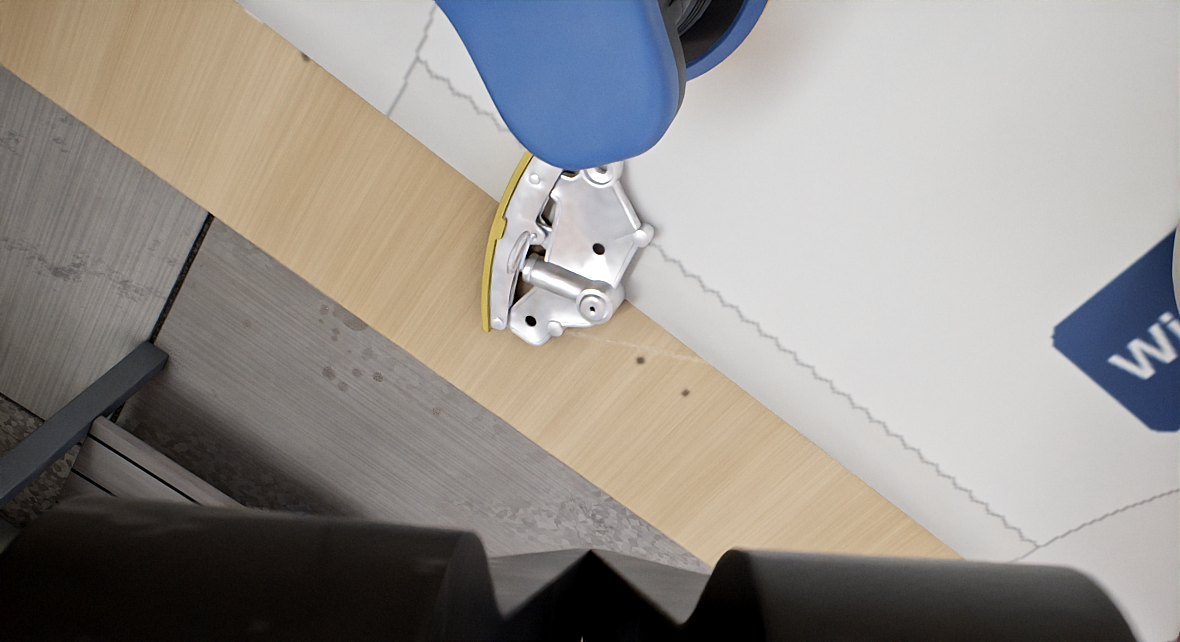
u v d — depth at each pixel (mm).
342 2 382
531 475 1586
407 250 440
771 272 412
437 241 434
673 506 494
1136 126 353
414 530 51
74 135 1393
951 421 436
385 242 439
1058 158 365
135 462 1477
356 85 400
